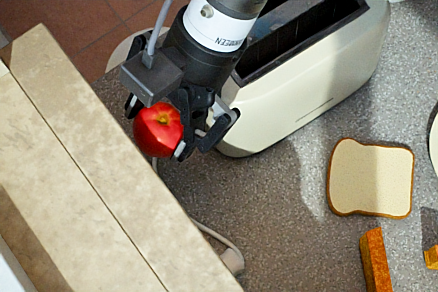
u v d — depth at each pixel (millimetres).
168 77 643
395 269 933
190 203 972
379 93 1006
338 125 995
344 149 970
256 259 945
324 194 967
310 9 841
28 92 747
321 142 989
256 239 953
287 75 816
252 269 942
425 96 1001
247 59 861
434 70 1012
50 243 698
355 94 1007
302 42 903
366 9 834
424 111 995
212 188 977
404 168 959
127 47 1633
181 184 980
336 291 928
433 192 961
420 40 1027
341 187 955
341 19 832
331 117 999
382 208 944
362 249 923
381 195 949
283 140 992
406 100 1001
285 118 902
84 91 744
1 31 1972
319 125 996
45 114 738
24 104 743
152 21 2068
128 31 2062
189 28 667
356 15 833
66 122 734
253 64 887
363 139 987
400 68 1015
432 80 1008
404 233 946
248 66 883
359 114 998
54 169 720
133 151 722
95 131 730
